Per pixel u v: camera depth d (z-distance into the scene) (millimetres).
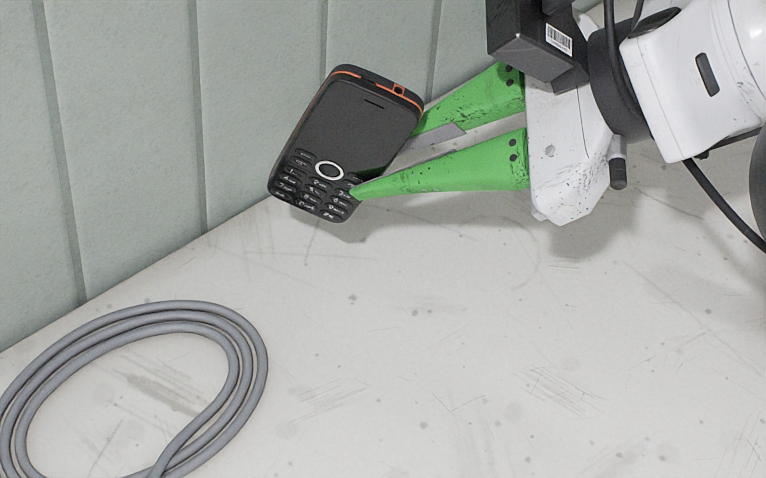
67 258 1181
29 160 1084
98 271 1215
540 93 990
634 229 1272
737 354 1218
